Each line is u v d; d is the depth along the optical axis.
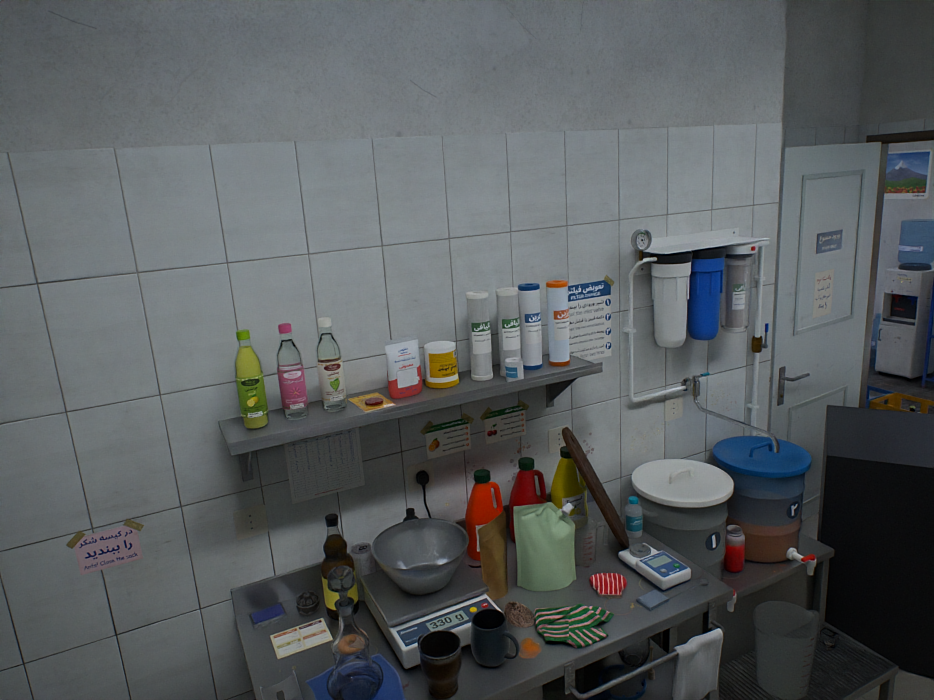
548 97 1.957
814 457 3.264
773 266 2.511
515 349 1.898
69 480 1.584
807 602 2.504
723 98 2.252
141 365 1.605
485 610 1.606
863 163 3.039
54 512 1.583
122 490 1.640
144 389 1.618
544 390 2.151
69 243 1.490
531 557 1.826
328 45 1.657
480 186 1.910
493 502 2.147
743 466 2.314
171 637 1.766
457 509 2.091
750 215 2.407
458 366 1.994
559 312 1.943
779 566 2.351
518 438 2.142
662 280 2.152
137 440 1.633
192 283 1.619
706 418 2.511
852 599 2.619
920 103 2.916
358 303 1.816
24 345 1.489
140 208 1.538
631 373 2.261
